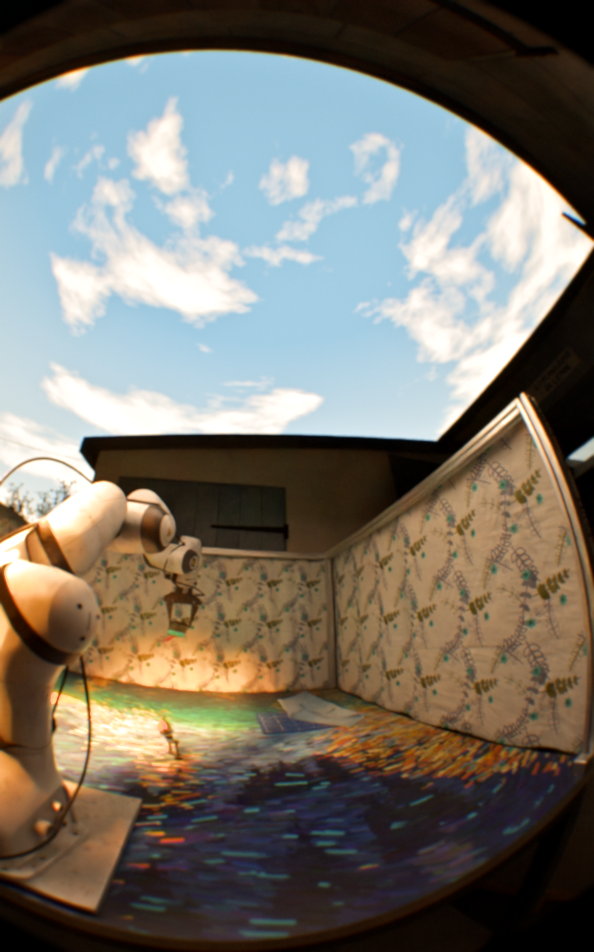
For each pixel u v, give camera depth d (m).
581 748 0.146
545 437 0.396
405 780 0.323
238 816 0.257
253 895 0.084
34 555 0.318
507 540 0.511
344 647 1.227
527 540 0.462
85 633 0.249
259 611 1.386
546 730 0.258
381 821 0.215
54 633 0.216
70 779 0.247
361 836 0.188
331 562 1.630
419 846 0.135
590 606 0.259
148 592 1.313
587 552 0.287
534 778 0.169
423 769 0.346
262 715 0.822
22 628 0.204
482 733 0.402
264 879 0.113
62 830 0.106
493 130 0.282
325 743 0.569
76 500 0.410
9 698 0.172
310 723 0.730
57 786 0.152
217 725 0.705
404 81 0.226
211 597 1.372
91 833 0.129
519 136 0.236
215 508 1.655
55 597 0.232
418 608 0.777
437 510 0.783
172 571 0.909
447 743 0.428
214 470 1.793
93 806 0.190
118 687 0.956
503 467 0.549
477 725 0.429
